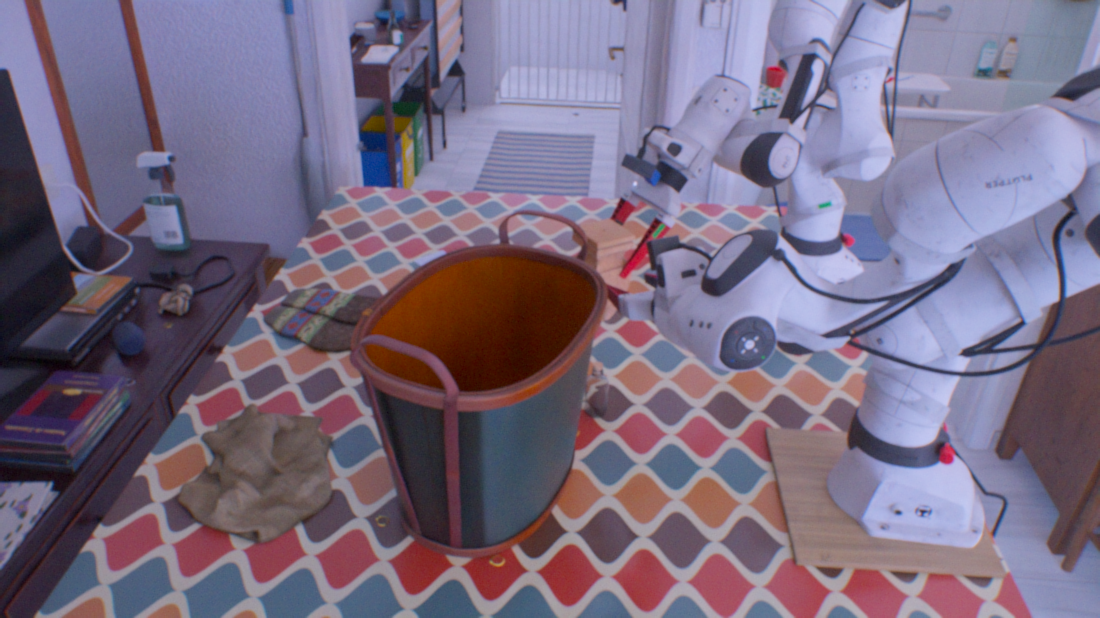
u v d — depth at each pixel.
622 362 1.568
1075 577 2.306
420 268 1.230
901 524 1.197
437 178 4.648
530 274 1.309
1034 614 2.196
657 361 1.573
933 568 1.141
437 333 1.292
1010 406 2.688
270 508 1.216
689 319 1.013
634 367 1.555
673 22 2.154
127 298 1.779
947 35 4.558
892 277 0.934
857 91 1.540
